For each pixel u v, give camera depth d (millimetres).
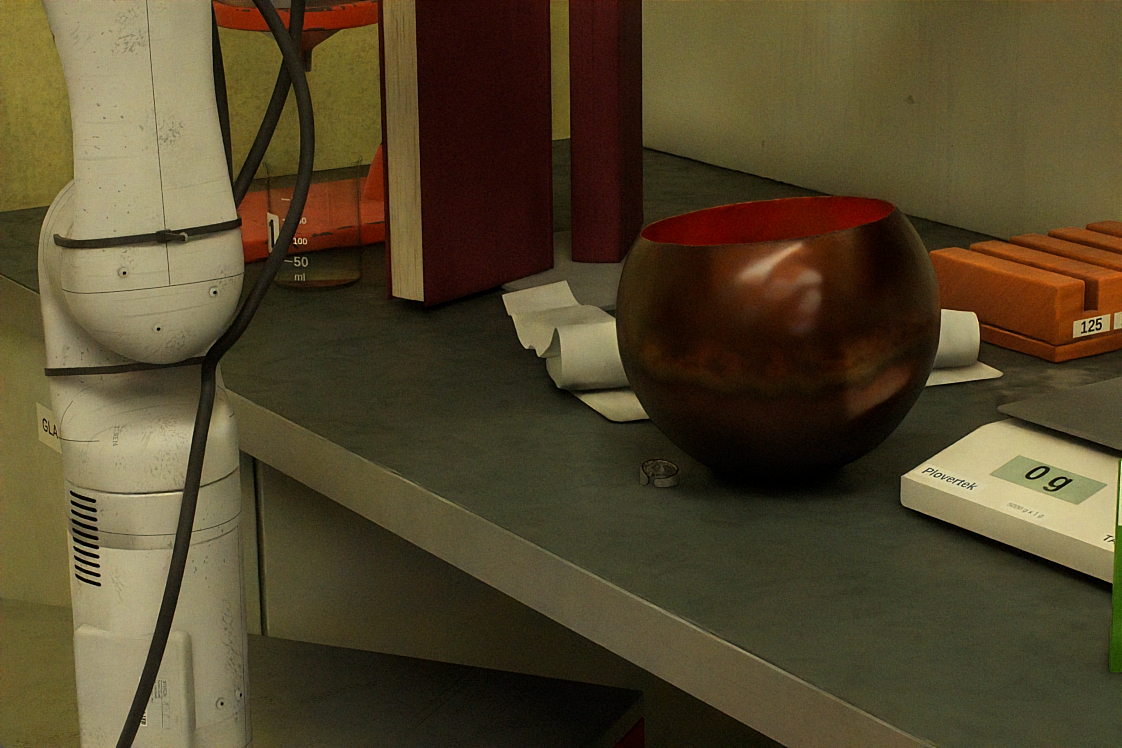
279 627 1698
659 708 1895
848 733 1119
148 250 1266
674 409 1372
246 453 1658
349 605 1724
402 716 1464
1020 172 1961
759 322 1329
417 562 1747
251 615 1687
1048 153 1932
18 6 2237
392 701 1486
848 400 1346
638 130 1993
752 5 2209
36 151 2275
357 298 1835
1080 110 1897
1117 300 1660
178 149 1262
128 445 1309
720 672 1195
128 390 1341
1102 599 1235
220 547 1343
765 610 1226
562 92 2525
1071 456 1326
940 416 1533
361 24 1971
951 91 2012
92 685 1348
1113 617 1137
